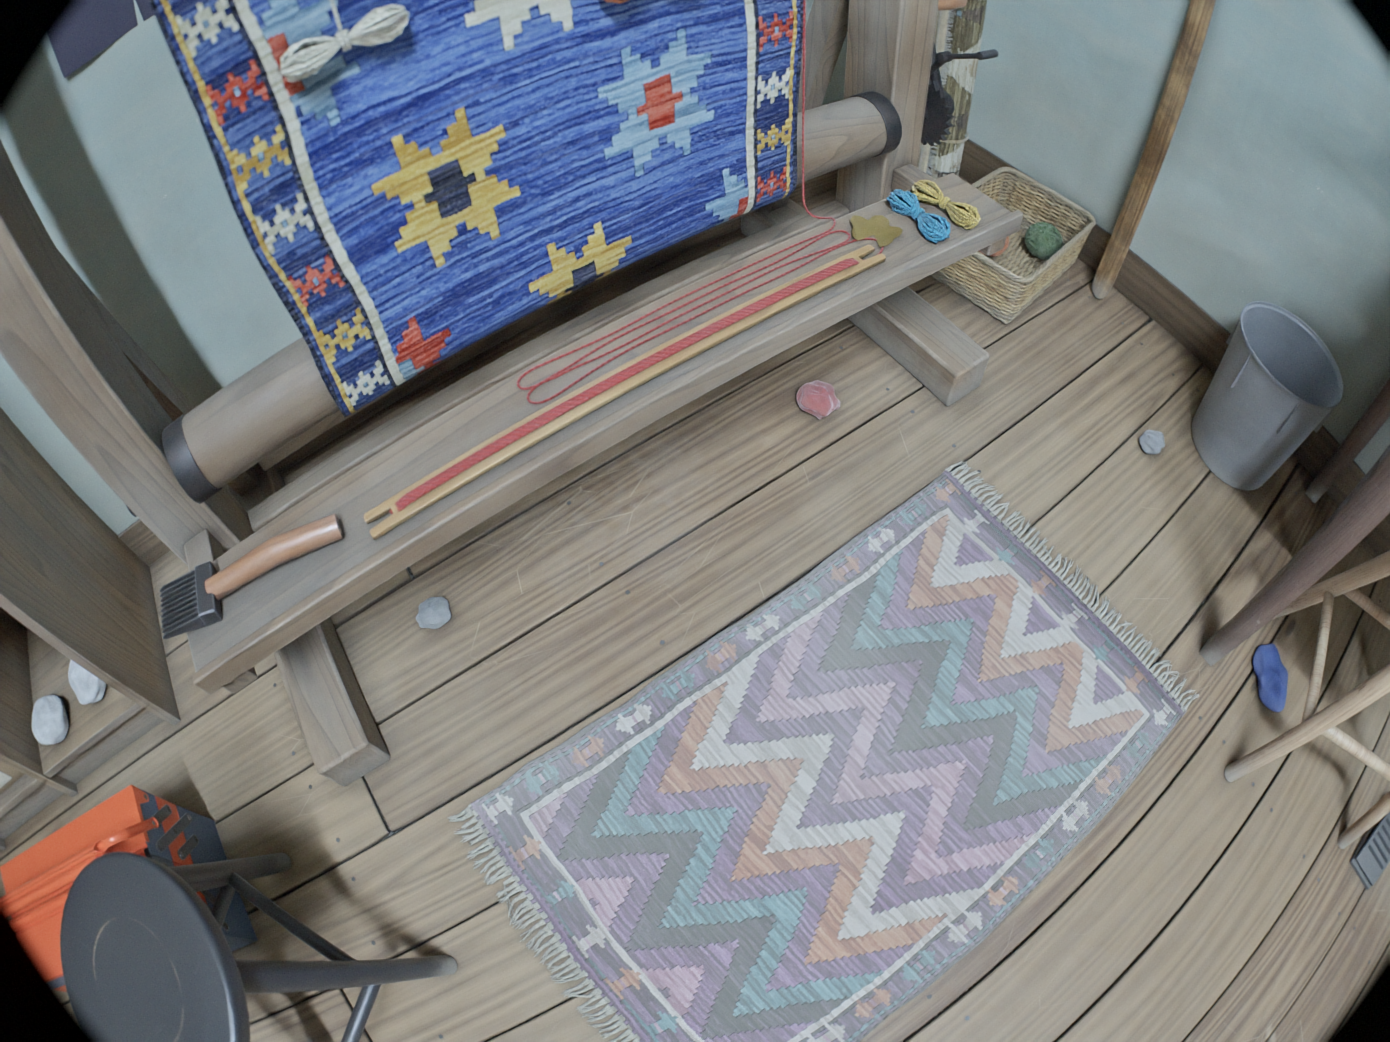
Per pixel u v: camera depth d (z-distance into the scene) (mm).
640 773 902
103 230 673
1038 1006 701
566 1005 740
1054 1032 676
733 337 801
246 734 926
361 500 706
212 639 623
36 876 575
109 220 671
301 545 649
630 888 821
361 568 650
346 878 819
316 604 635
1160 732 880
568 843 853
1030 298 1302
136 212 697
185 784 874
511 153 626
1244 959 673
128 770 876
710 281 853
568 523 1108
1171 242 1180
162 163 679
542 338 997
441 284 687
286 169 493
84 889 429
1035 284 1258
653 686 965
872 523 1091
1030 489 1111
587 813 874
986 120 1418
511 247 709
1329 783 791
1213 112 923
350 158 527
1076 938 745
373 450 908
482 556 1083
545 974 763
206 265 835
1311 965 632
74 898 420
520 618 1027
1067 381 1233
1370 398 901
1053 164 1335
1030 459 1142
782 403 1216
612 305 1026
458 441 740
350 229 577
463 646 1005
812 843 845
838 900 803
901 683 952
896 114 913
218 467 659
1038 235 1355
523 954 776
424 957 723
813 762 902
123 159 630
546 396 767
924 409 1202
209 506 715
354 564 666
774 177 853
